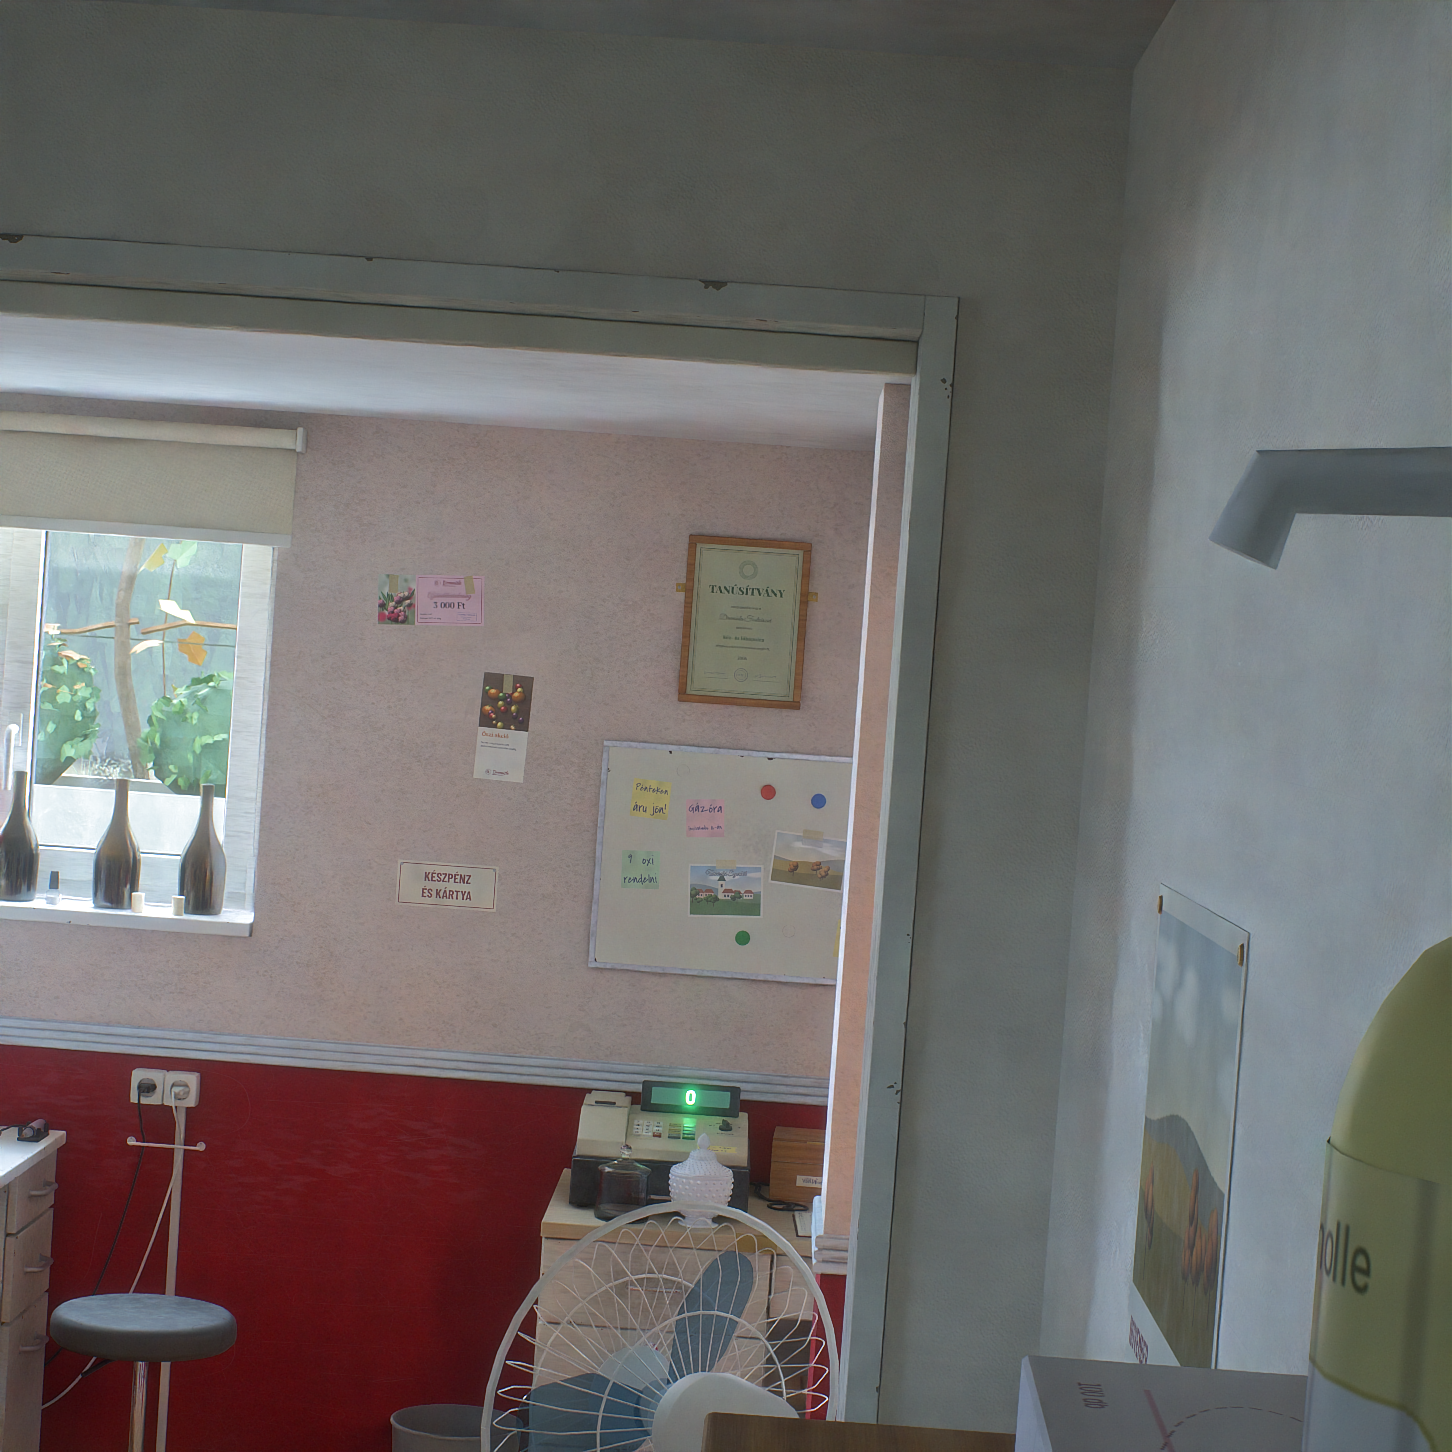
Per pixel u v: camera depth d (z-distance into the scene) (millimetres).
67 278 2071
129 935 6351
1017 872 2044
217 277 2035
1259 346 1377
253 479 6308
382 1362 6364
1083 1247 1830
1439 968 332
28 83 2042
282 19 2038
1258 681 1312
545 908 6334
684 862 6314
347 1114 6352
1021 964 2046
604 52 2035
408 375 5129
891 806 2037
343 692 6330
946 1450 706
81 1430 6380
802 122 2034
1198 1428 566
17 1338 6087
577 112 2036
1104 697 1939
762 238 2036
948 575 2040
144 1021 6355
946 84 2032
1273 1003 1214
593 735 6323
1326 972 1104
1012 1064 2048
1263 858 1265
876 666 4630
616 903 6319
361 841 6337
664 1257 5757
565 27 2024
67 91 2042
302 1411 6370
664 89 2035
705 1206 3191
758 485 6304
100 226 2044
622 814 6314
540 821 6329
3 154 2044
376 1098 6350
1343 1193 333
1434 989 330
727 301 2030
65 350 5095
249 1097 6355
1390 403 1059
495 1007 6341
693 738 6319
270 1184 6359
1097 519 2037
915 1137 2050
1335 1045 1076
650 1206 3157
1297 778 1196
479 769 6328
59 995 6357
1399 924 982
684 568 6311
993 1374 2053
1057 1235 1988
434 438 6313
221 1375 6371
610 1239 5746
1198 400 1578
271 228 2042
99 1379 6376
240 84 2040
